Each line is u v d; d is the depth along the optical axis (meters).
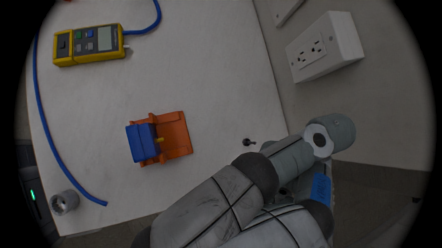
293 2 0.316
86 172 0.371
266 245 0.062
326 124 0.102
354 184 1.433
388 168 0.235
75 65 0.373
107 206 0.377
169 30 0.421
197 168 0.422
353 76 0.260
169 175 0.408
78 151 0.369
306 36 0.274
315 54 0.265
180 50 0.425
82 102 0.375
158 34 0.416
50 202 0.312
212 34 0.443
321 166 0.111
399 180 0.220
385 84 0.216
